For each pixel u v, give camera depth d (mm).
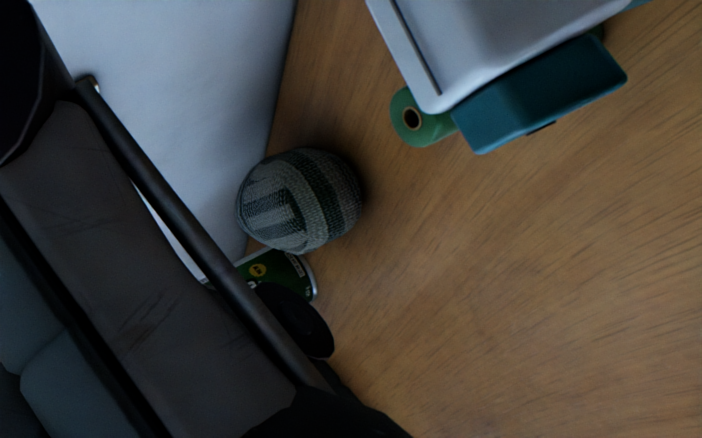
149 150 516
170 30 413
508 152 329
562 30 132
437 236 409
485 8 133
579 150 300
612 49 275
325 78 441
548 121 135
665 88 270
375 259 493
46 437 52
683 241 290
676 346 316
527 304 367
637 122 279
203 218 659
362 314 558
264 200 482
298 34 446
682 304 303
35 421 55
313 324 88
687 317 305
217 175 596
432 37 142
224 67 467
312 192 449
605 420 368
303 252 511
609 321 331
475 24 133
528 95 135
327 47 422
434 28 140
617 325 329
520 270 359
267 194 476
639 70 272
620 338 332
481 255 380
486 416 457
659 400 337
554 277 342
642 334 323
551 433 407
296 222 459
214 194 625
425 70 145
